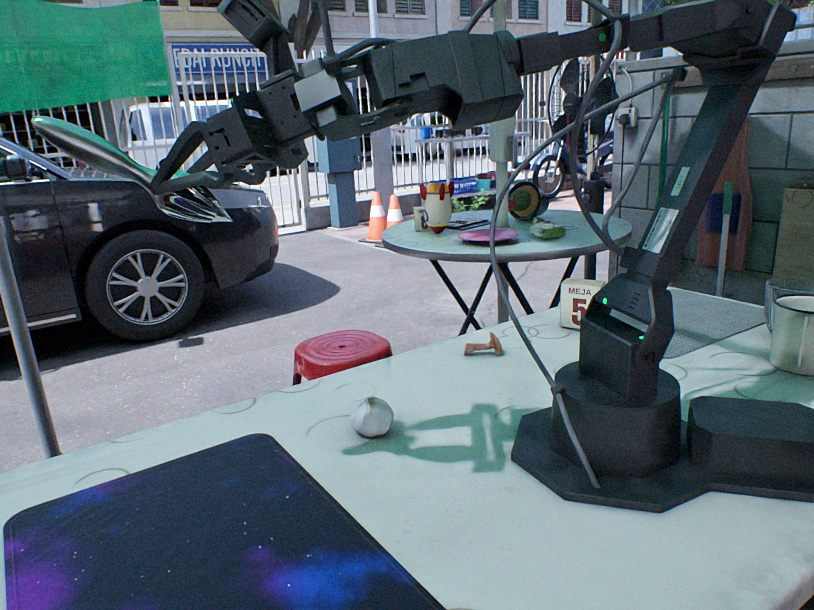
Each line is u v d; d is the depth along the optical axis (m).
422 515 0.556
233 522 0.559
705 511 0.534
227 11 0.461
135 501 0.600
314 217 6.667
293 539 0.531
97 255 3.098
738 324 0.969
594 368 0.620
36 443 2.282
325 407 0.783
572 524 0.530
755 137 2.338
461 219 2.102
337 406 0.784
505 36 0.475
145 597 0.472
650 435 0.563
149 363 3.033
